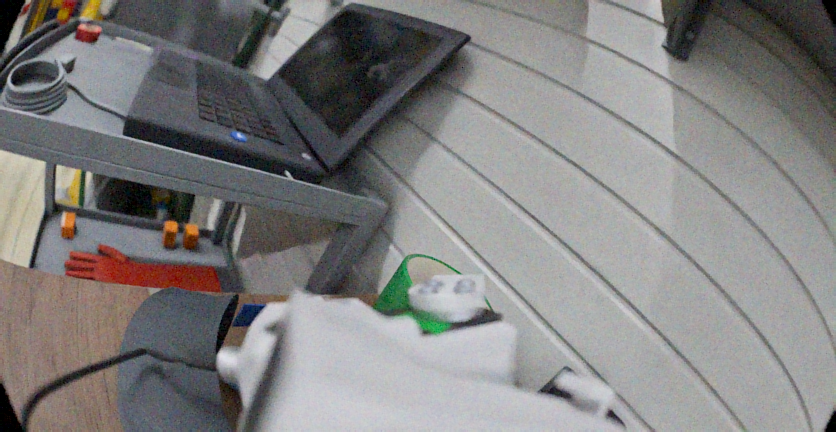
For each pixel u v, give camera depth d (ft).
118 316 0.422
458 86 1.206
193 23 1.918
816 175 0.374
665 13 0.726
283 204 0.934
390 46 1.247
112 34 0.979
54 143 0.345
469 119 1.156
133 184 2.958
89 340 0.325
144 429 0.179
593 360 0.786
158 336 0.283
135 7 1.438
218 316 0.382
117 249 1.508
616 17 0.842
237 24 2.187
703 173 0.661
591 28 0.899
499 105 1.089
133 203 3.147
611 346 0.763
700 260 0.645
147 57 1.115
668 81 0.738
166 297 0.347
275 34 2.578
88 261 1.207
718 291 0.601
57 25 0.509
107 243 1.462
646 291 0.731
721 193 0.624
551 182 0.947
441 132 1.224
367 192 1.214
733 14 0.546
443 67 1.266
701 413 0.539
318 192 0.993
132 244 1.649
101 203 2.723
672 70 0.725
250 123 1.028
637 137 0.797
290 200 0.942
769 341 0.448
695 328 0.621
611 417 0.601
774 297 0.466
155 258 1.740
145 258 1.667
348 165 1.427
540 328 0.902
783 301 0.440
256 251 2.016
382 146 1.405
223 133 0.835
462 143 1.160
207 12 1.979
